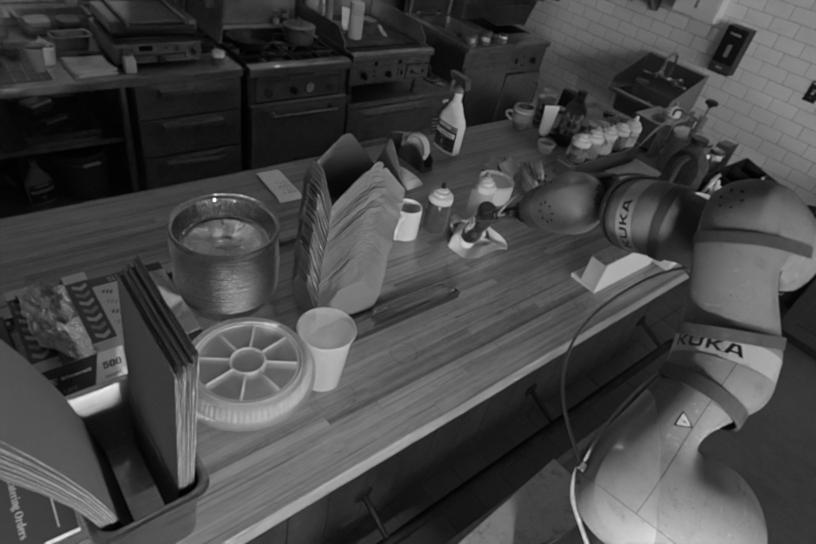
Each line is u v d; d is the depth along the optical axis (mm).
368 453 1055
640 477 704
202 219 1259
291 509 969
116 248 1374
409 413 1142
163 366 686
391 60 3330
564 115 2254
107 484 809
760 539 682
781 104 3303
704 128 3679
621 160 2242
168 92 2584
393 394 1173
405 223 1564
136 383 850
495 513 1093
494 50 3794
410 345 1290
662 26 3699
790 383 3030
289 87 3010
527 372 1333
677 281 1722
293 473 998
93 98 2959
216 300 1178
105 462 901
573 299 1528
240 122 2945
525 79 4190
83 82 2356
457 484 2224
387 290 1425
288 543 1707
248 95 2893
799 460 2621
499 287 1513
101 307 1103
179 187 1619
